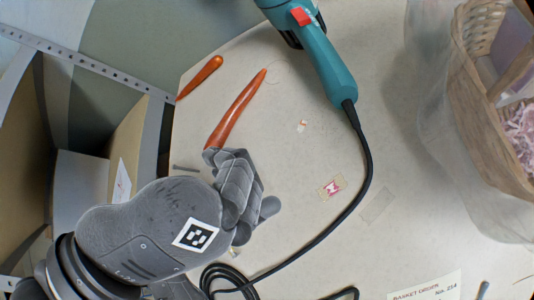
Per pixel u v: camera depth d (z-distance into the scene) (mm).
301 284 181
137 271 62
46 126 474
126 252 57
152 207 63
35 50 134
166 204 65
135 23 258
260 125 264
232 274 232
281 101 253
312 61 175
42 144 494
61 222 375
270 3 166
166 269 70
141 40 309
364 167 176
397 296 116
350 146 189
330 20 232
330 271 168
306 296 173
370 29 192
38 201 464
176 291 114
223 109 318
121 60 345
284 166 230
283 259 202
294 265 193
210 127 327
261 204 132
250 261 226
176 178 72
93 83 384
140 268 62
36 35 123
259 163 252
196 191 72
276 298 192
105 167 621
